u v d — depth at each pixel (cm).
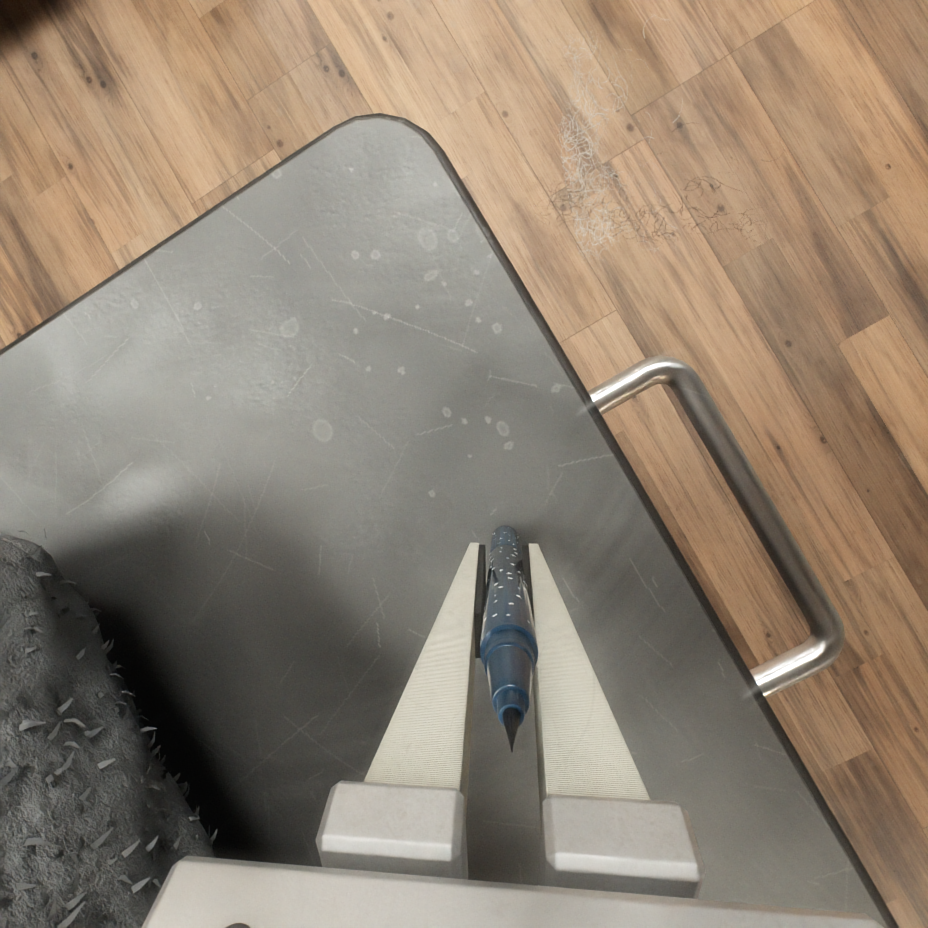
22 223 106.5
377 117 22.5
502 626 10.1
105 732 17.1
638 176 93.9
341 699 23.3
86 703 17.2
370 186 22.5
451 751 10.4
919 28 88.4
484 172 96.7
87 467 24.2
